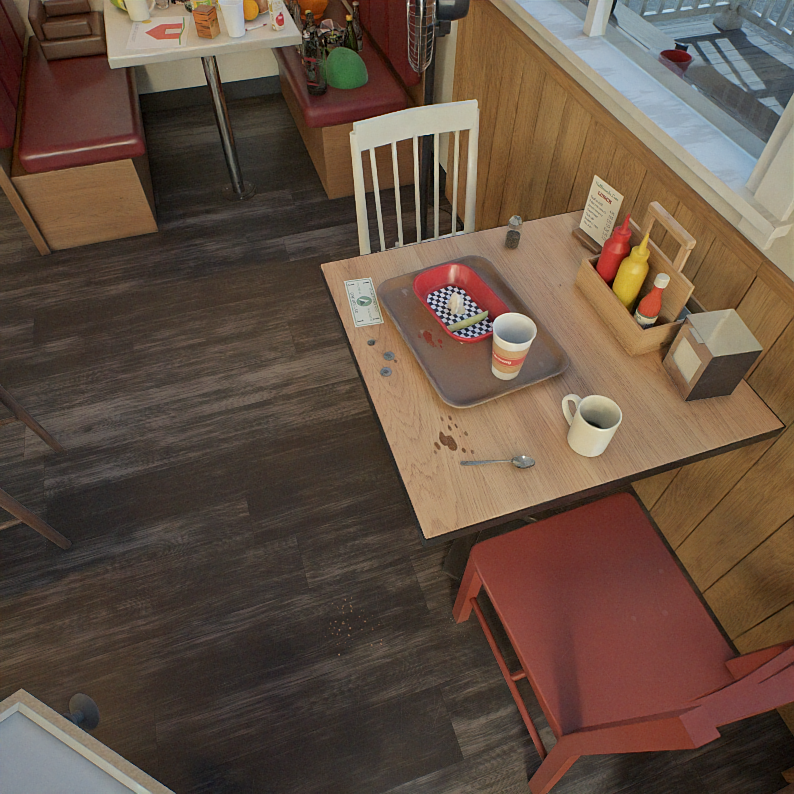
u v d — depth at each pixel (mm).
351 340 1313
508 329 1214
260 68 3403
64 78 2649
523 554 1326
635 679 1171
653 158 1468
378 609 1700
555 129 1859
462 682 1585
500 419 1187
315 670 1600
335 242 2695
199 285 2514
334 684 1579
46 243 2594
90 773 1065
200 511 1880
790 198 1143
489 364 1269
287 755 1480
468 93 2390
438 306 1368
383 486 1941
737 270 1314
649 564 1315
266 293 2488
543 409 1203
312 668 1603
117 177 2484
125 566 1769
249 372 2227
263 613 1690
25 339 2318
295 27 2309
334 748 1490
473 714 1539
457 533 1050
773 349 1275
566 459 1132
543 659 1192
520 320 1192
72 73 2679
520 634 1221
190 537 1827
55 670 1594
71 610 1690
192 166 3055
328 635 1655
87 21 2680
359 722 1526
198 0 2202
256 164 3072
